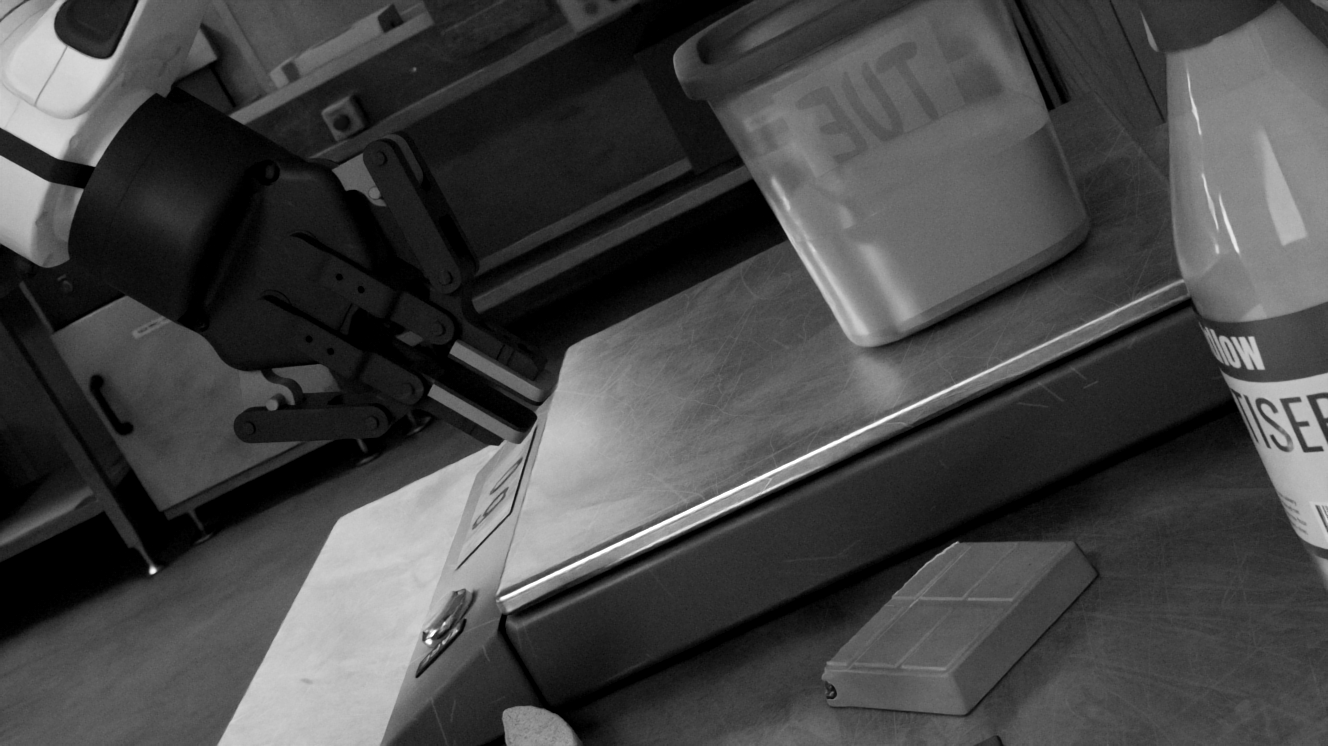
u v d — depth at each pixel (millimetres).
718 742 746
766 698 758
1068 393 771
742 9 906
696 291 1074
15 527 5411
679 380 944
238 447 5212
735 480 787
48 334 5891
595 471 883
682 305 1062
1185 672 633
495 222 5708
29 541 5261
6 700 4880
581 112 5594
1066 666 672
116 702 4427
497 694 821
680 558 799
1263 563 669
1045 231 821
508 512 961
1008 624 690
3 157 711
